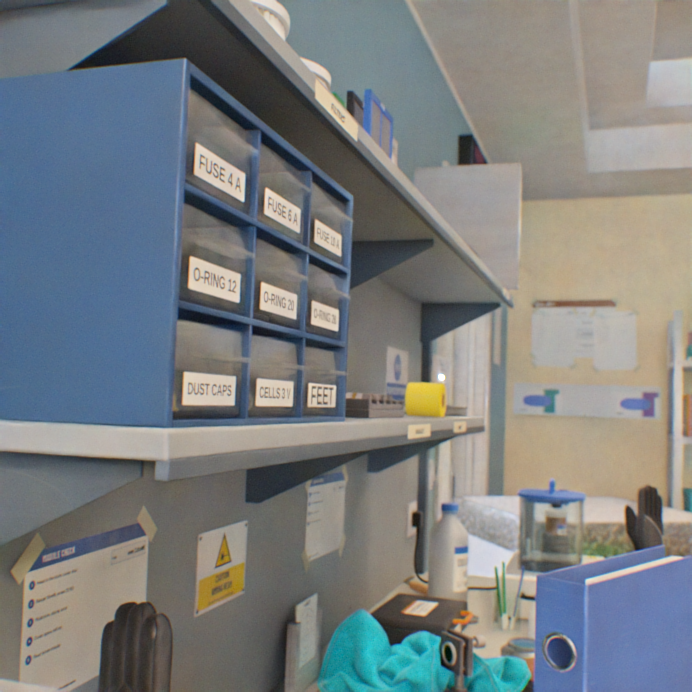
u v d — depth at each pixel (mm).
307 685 1301
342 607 1641
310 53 1539
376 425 959
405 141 2234
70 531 816
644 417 4030
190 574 1049
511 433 4308
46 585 781
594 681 692
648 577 774
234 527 1164
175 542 1012
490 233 2073
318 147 908
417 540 2153
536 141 3395
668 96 3493
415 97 2338
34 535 765
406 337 2117
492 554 2902
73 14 585
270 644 1297
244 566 1197
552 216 4334
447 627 1547
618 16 2712
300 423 751
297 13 1474
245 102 778
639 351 4143
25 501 564
